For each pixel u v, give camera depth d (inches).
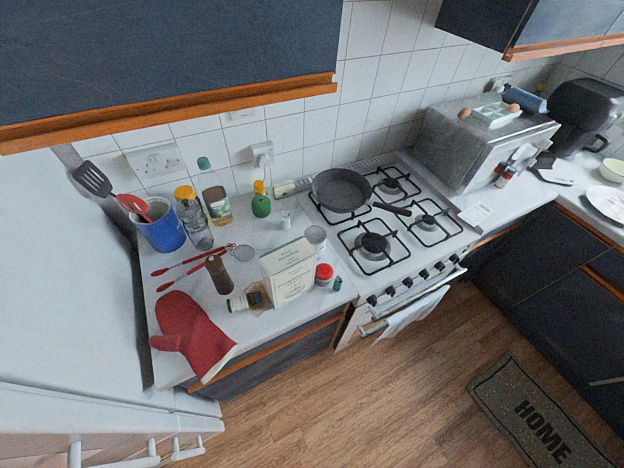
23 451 14.38
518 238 56.58
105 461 24.73
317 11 17.47
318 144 42.18
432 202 43.95
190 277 32.67
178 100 17.94
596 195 46.10
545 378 59.40
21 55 12.75
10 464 14.78
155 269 33.15
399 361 60.59
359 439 51.11
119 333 24.92
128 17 13.57
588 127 48.03
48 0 11.90
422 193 45.94
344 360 60.25
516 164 45.28
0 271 14.50
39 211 19.76
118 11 13.24
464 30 32.66
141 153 29.68
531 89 59.45
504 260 61.25
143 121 17.06
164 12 14.08
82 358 18.56
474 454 50.24
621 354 46.32
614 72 49.88
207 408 43.77
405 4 31.90
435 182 46.69
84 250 24.16
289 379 57.29
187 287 31.79
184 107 18.41
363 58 34.71
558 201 46.85
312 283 30.71
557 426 53.19
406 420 53.39
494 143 36.98
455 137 41.14
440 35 37.53
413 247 38.27
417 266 36.20
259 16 16.20
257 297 29.81
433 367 60.05
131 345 26.36
